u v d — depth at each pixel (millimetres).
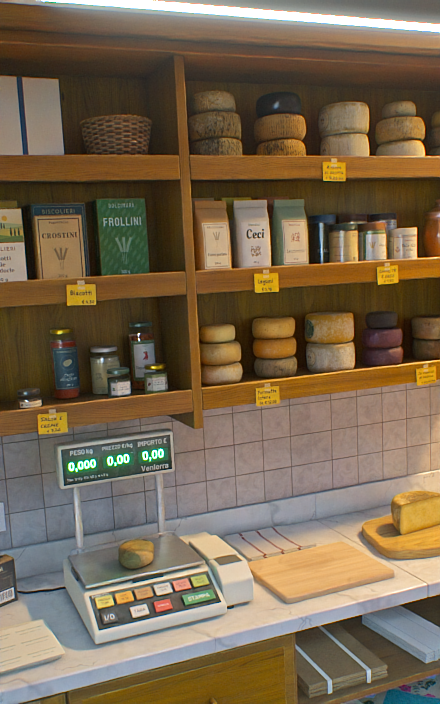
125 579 1830
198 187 2195
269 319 2174
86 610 1760
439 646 2089
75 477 1968
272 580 1978
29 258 2038
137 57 1883
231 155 2025
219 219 2031
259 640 1774
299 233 2118
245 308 2300
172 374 2150
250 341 2320
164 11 1803
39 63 1888
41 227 1859
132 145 1910
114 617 1738
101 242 2027
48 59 1858
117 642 1728
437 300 2569
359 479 2543
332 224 2179
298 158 2043
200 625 1788
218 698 1756
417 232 2503
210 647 1725
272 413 2385
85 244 2010
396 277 2208
